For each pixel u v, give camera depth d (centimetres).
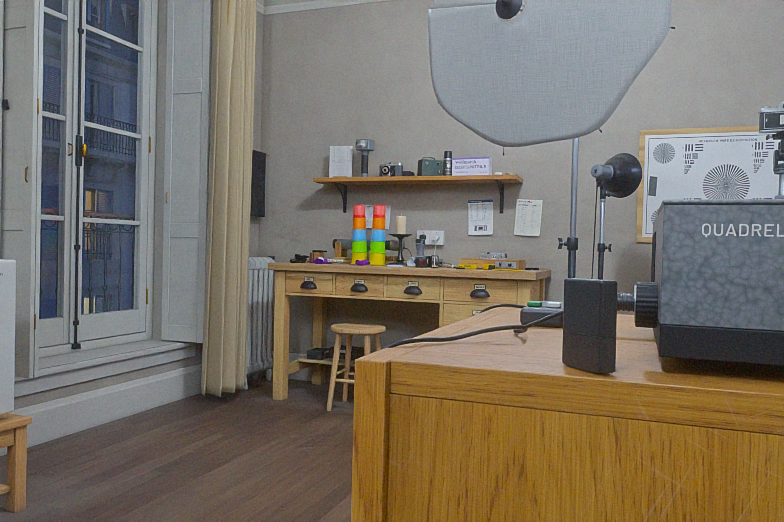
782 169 201.4
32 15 253.1
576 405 38.2
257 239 436.5
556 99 174.0
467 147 387.2
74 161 318.7
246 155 365.0
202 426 311.3
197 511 212.0
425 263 343.6
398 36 401.7
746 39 335.5
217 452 273.0
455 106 197.4
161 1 371.9
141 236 365.1
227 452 273.3
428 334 55.6
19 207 257.1
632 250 355.7
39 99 255.9
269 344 421.5
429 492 41.4
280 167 431.5
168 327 365.6
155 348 342.2
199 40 357.8
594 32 164.9
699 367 42.4
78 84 318.9
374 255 369.0
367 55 409.0
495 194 381.7
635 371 40.3
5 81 259.1
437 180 373.6
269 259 420.0
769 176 331.4
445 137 391.9
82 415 299.6
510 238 378.8
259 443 286.8
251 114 368.8
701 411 35.9
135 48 357.3
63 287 316.8
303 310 426.5
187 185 361.3
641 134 352.4
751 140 334.0
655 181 350.1
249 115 364.7
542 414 38.9
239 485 235.9
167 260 365.3
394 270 340.0
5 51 259.0
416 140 398.3
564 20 166.9
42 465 251.7
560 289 369.2
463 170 378.2
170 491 228.6
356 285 350.6
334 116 417.4
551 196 370.5
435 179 371.2
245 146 360.1
